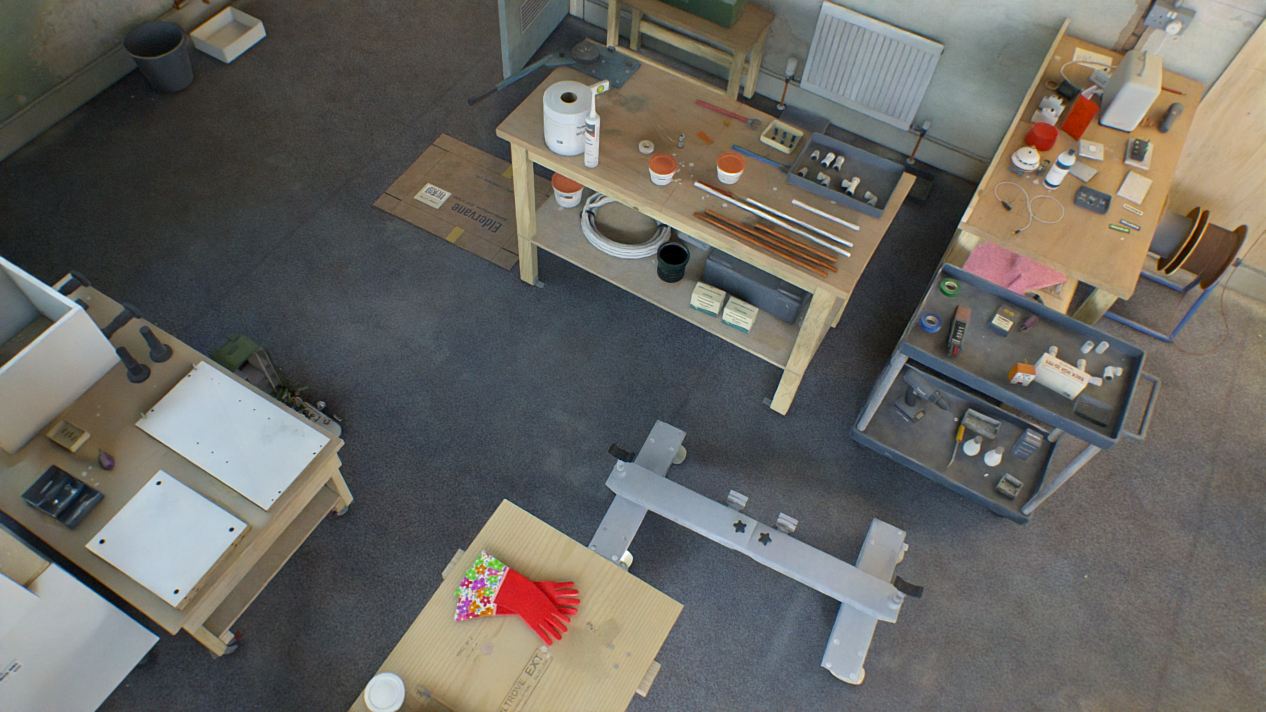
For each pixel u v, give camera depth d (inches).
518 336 150.34
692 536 131.72
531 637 93.48
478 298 154.43
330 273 156.12
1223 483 140.34
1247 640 126.57
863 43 163.74
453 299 154.08
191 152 170.90
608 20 177.36
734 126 129.51
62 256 155.74
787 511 134.58
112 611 103.42
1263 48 131.70
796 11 169.07
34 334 121.01
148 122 174.90
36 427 112.15
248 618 122.45
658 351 149.82
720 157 122.10
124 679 117.44
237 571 106.32
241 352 130.92
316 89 182.21
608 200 150.08
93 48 173.99
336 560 127.49
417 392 143.46
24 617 91.12
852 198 119.79
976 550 132.37
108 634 104.81
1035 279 149.25
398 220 163.56
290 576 125.93
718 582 127.99
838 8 161.32
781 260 115.76
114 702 115.83
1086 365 115.51
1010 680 122.06
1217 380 151.22
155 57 170.92
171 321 149.12
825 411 144.63
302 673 118.73
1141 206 123.83
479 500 133.51
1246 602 129.68
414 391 143.54
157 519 105.68
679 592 126.94
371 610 123.73
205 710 115.72
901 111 170.17
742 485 136.67
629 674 91.81
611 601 95.96
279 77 183.75
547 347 149.34
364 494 133.29
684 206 120.35
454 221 163.63
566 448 138.95
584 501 134.11
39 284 111.17
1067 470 116.29
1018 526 134.80
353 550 128.41
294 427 113.99
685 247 140.11
